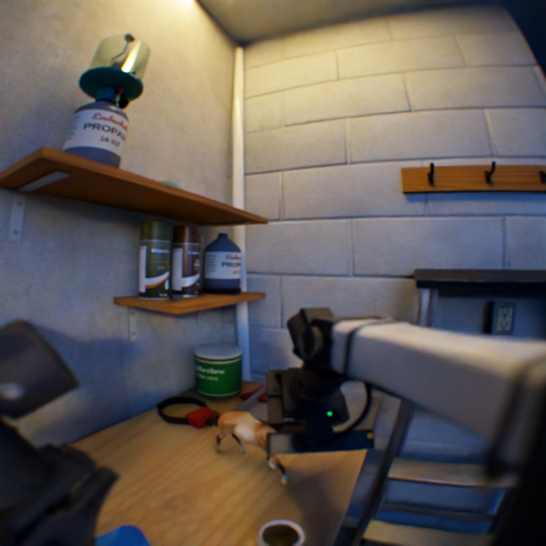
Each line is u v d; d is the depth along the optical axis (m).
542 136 0.559
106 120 0.381
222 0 0.707
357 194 0.781
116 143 0.404
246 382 0.839
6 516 0.089
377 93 0.751
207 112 0.840
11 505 0.098
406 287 0.722
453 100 0.658
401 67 0.715
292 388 0.349
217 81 0.870
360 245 0.775
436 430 0.652
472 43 0.611
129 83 0.404
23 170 0.303
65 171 0.325
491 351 0.110
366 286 0.765
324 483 0.362
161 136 0.677
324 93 0.822
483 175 0.626
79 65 0.430
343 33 0.791
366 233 0.769
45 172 0.321
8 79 0.321
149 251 0.568
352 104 0.785
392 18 0.712
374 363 0.188
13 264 0.389
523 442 0.069
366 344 0.199
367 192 0.769
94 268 0.537
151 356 0.669
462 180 0.650
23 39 0.313
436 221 0.692
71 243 0.489
